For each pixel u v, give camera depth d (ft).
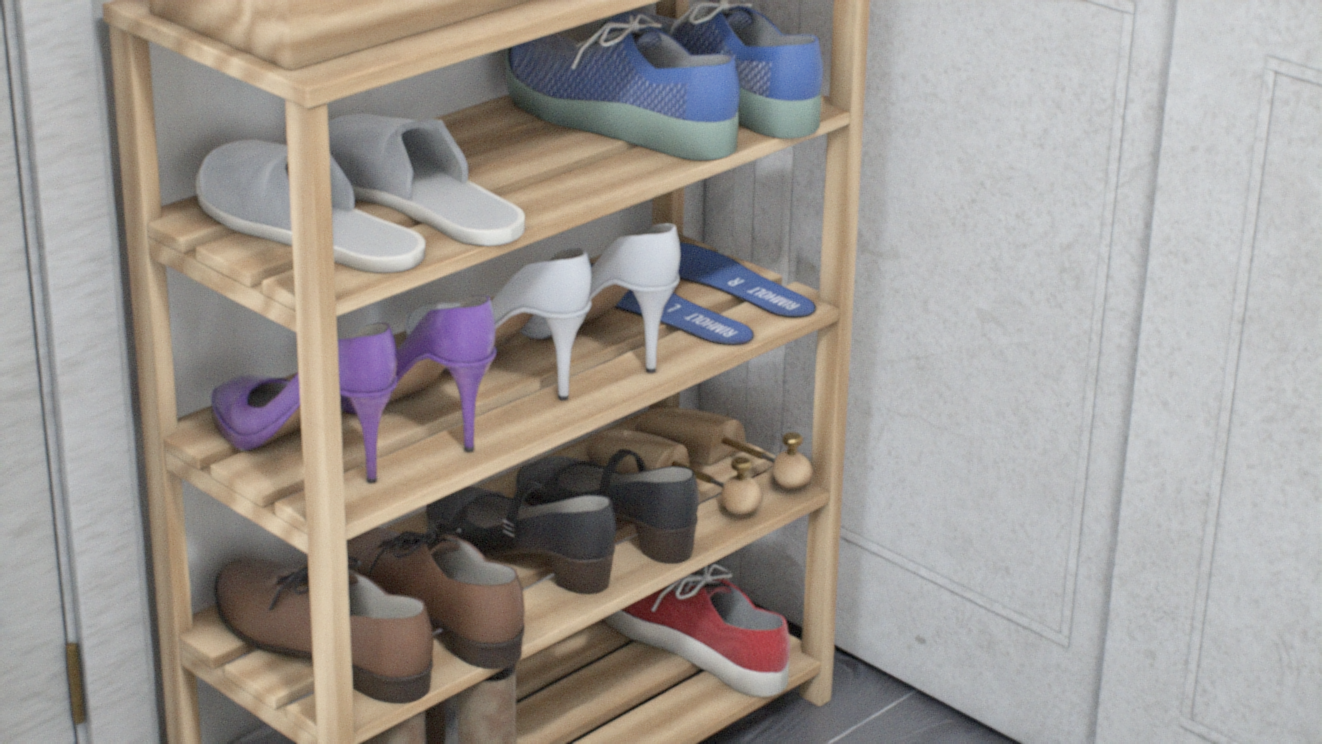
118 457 8.089
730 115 8.157
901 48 8.779
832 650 9.593
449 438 8.037
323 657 7.723
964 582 9.360
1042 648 9.183
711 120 8.134
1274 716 8.376
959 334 8.998
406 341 7.910
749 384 9.856
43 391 7.857
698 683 9.436
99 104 7.595
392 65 7.050
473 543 8.780
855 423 9.508
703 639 9.469
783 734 9.500
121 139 7.628
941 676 9.600
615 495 8.842
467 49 7.229
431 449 7.971
